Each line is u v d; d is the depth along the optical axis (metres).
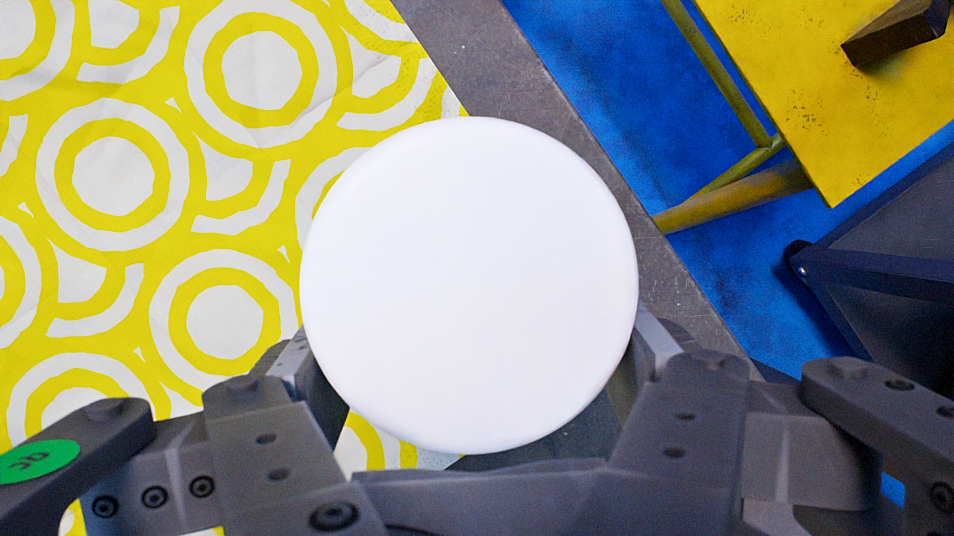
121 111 0.295
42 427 0.306
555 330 0.125
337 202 0.121
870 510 0.103
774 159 1.129
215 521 0.107
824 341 1.165
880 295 1.025
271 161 0.300
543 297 0.125
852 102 0.599
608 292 0.125
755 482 0.106
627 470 0.070
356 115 0.301
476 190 0.122
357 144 0.303
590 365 0.126
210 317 0.306
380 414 0.125
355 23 0.298
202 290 0.305
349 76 0.299
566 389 0.127
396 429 0.126
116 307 0.303
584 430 0.323
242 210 0.303
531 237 0.123
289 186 0.302
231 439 0.082
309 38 0.297
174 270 0.303
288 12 0.296
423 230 0.122
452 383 0.125
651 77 1.103
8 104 0.292
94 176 0.297
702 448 0.074
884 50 0.551
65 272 0.299
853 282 0.882
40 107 0.293
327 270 0.122
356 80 0.299
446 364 0.125
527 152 0.122
